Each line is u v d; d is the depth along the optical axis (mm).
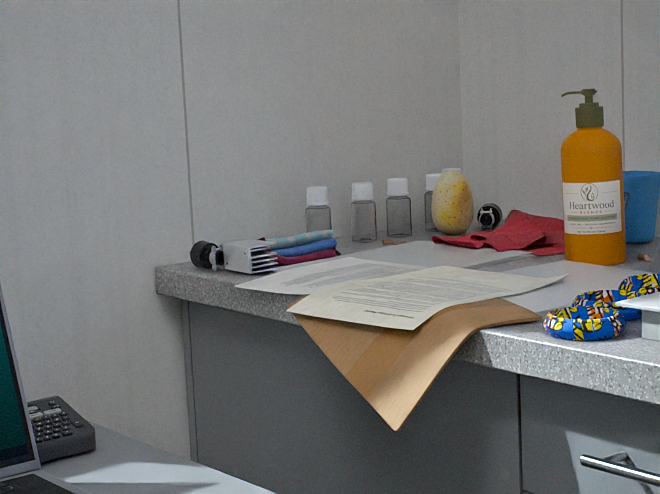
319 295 1684
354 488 1749
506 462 1524
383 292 1656
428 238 2136
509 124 2266
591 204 1809
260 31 2079
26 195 1867
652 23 2013
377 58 2225
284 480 1870
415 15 2267
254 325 1878
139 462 1632
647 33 2023
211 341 1969
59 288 1910
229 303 1846
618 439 1391
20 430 1567
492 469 1543
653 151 2042
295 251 1958
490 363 1465
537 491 1492
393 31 2241
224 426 1972
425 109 2299
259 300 1790
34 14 1850
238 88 2064
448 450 1598
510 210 2290
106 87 1927
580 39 2124
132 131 1959
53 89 1877
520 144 2252
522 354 1426
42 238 1887
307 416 1809
